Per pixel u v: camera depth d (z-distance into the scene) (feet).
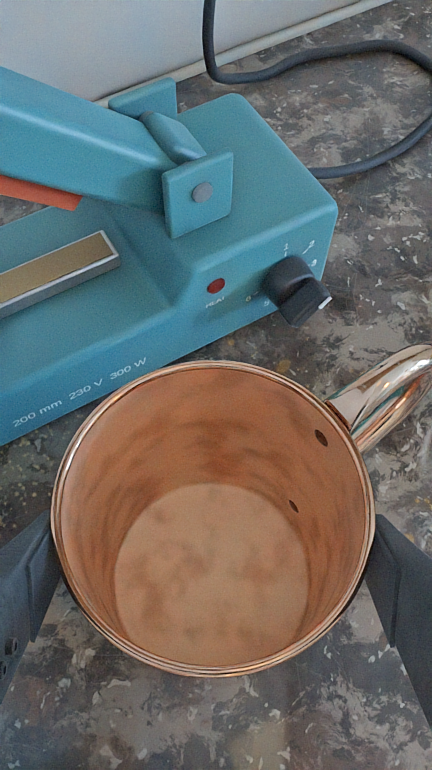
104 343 0.832
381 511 0.873
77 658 0.789
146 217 0.850
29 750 0.744
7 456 0.911
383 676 0.779
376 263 1.067
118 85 1.246
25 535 0.515
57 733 0.752
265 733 0.752
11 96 0.601
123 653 0.792
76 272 0.852
